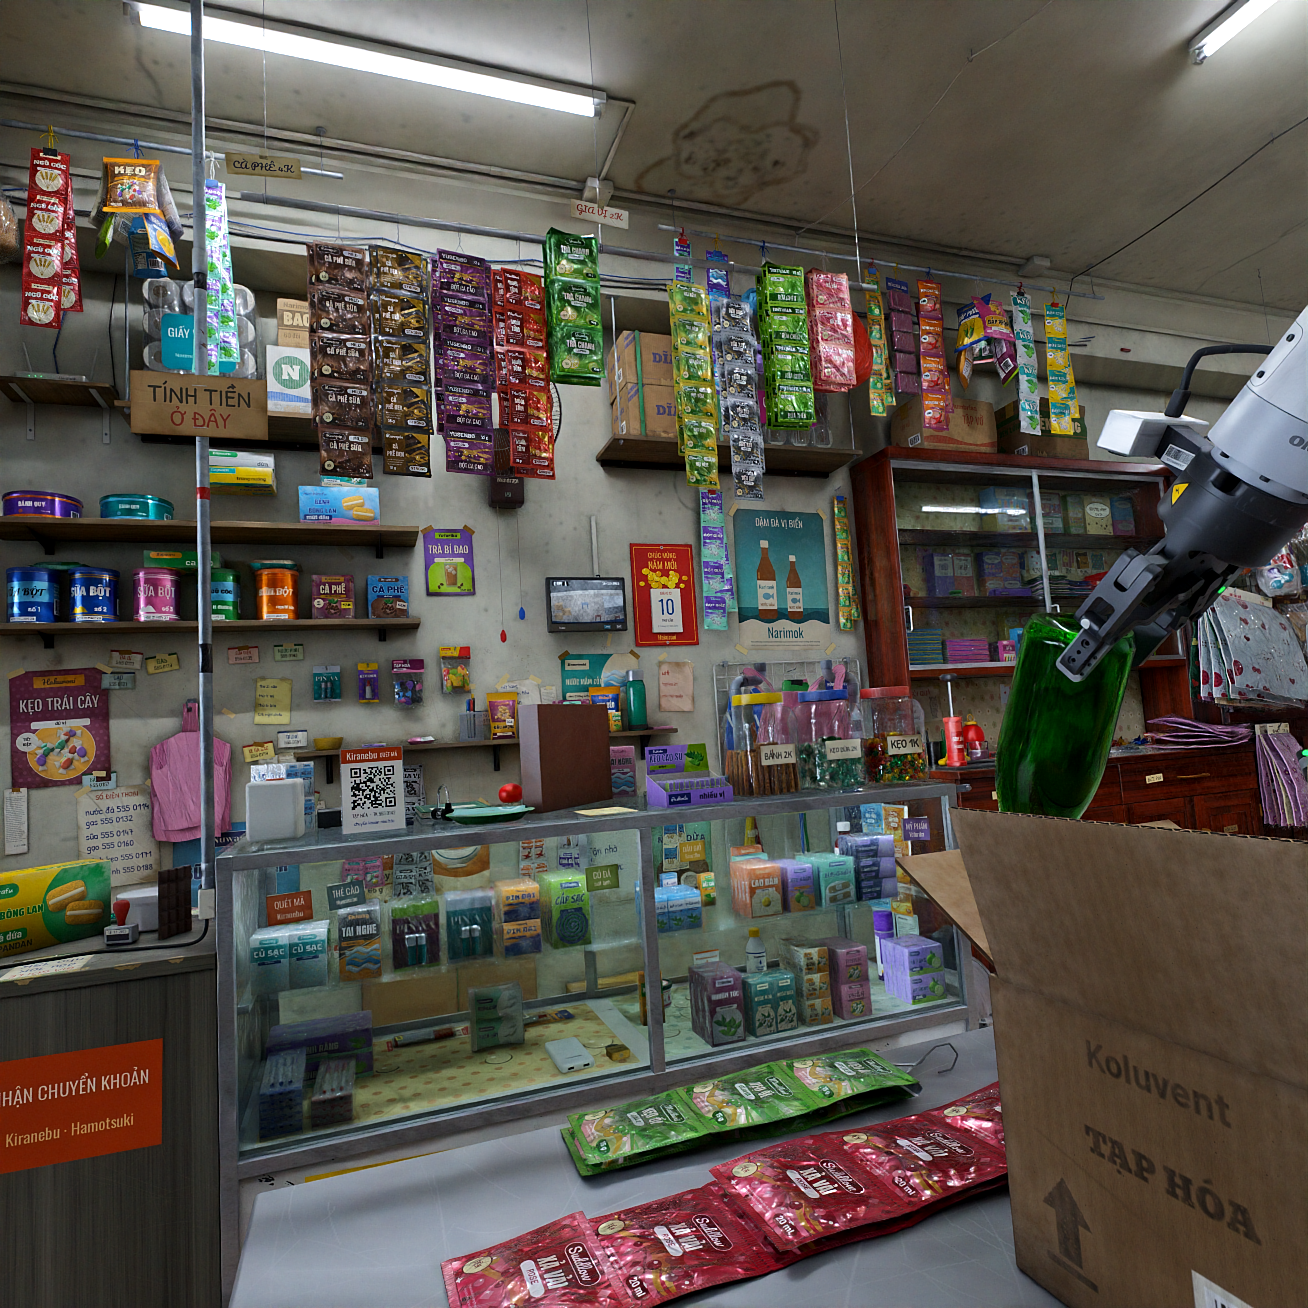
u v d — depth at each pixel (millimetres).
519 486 2942
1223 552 510
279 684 2689
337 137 2516
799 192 2917
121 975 1290
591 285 1735
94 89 2280
